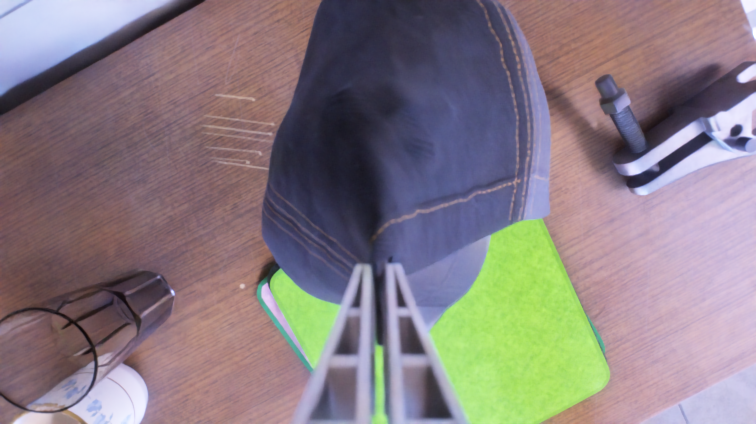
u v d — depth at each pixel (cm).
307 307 39.3
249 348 40.5
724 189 40.3
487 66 13.6
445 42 13.3
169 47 36.8
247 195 38.7
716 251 41.0
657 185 37.4
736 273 41.4
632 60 38.4
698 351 42.3
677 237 40.7
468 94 13.1
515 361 40.8
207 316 40.0
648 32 38.2
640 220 40.4
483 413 41.4
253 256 39.4
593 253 40.6
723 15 38.2
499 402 41.3
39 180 37.8
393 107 11.5
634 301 41.4
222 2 36.5
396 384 6.8
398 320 8.5
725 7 38.1
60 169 37.8
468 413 41.3
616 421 42.9
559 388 41.3
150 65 37.0
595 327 41.6
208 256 39.3
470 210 13.8
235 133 38.0
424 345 7.6
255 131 38.0
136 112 37.4
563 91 38.6
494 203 14.7
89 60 39.3
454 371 40.7
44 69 37.0
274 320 40.0
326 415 7.4
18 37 31.5
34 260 38.7
